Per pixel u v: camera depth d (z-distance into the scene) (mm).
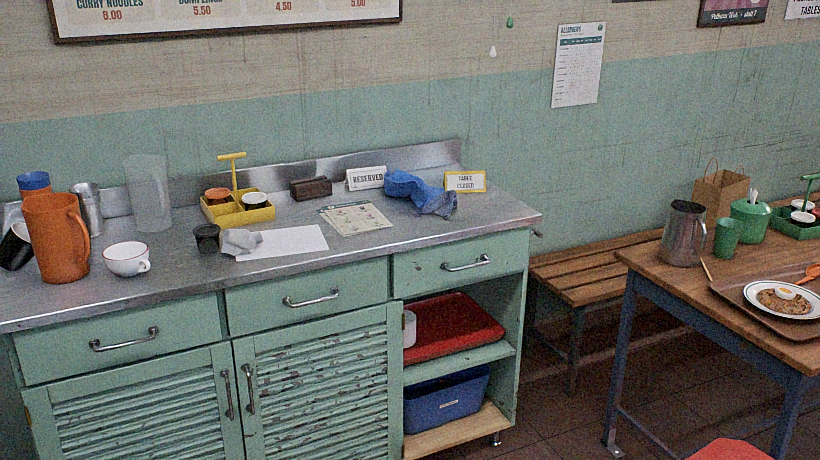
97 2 1764
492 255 2019
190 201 2067
